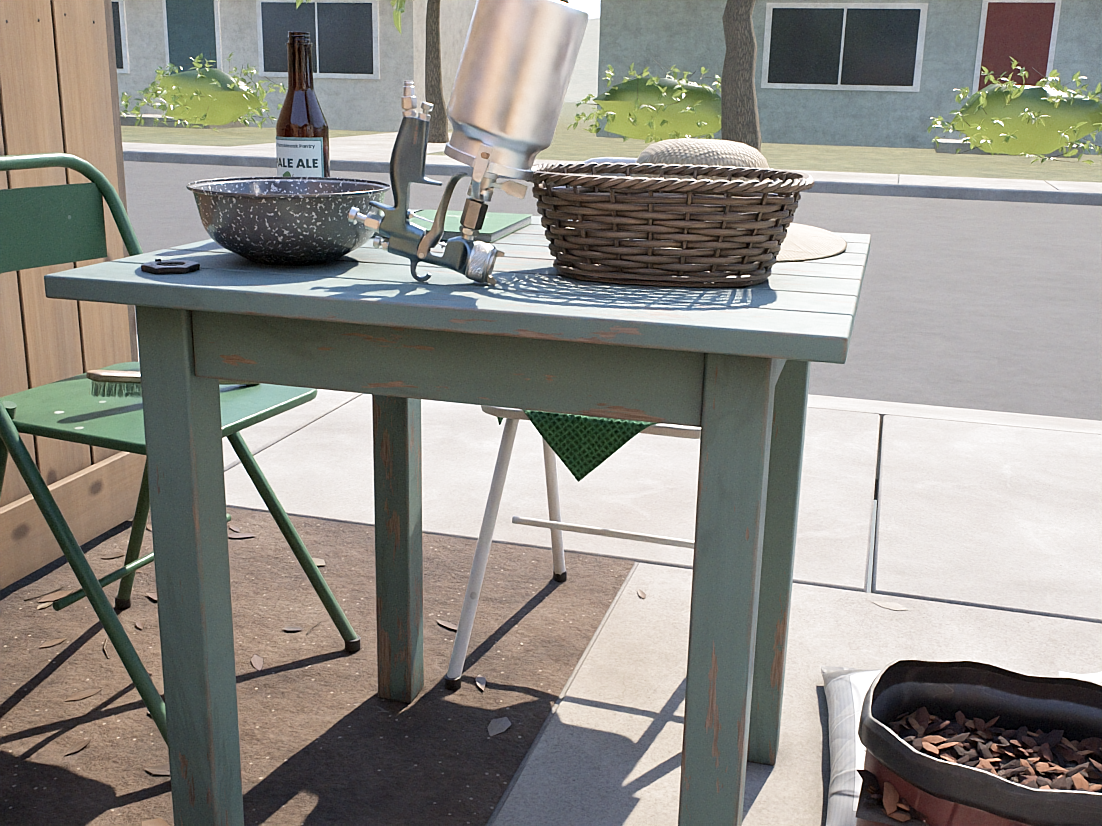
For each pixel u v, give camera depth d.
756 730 1.624
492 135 0.996
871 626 2.063
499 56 0.977
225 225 1.115
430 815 1.505
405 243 1.069
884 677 1.174
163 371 1.123
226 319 1.101
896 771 1.040
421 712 1.752
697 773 1.072
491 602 2.122
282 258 1.138
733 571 1.013
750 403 0.971
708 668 1.042
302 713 1.742
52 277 1.074
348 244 1.150
